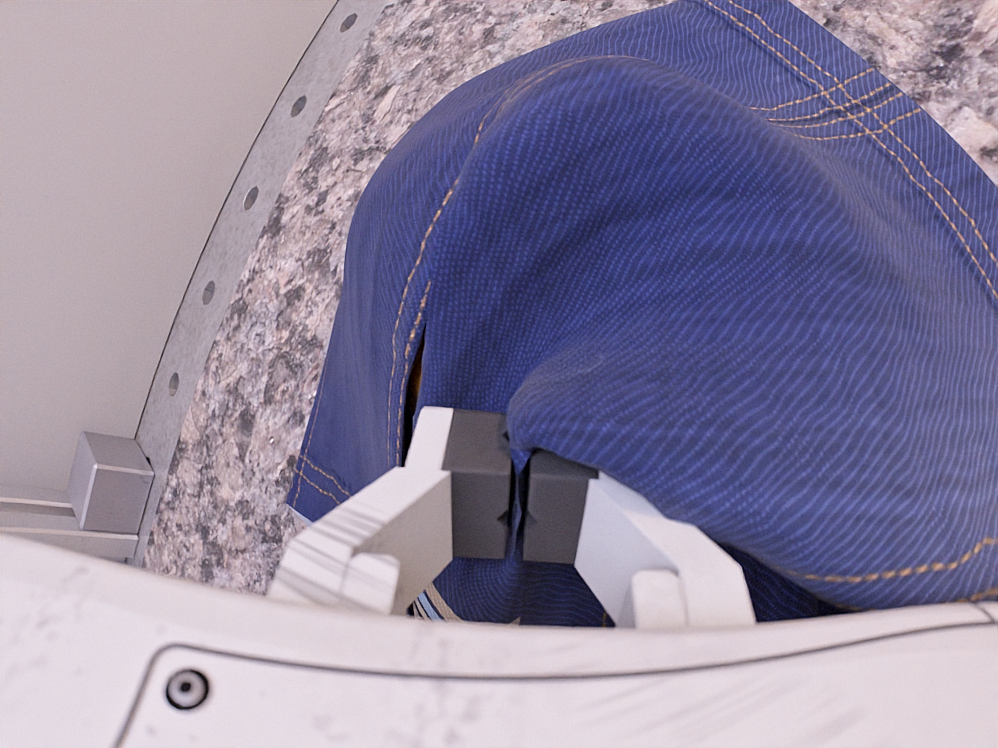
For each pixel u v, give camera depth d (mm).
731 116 82
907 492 65
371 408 127
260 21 248
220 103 255
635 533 72
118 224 242
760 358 75
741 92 125
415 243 106
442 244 86
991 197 97
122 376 275
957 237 95
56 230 219
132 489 263
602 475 81
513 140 81
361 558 65
